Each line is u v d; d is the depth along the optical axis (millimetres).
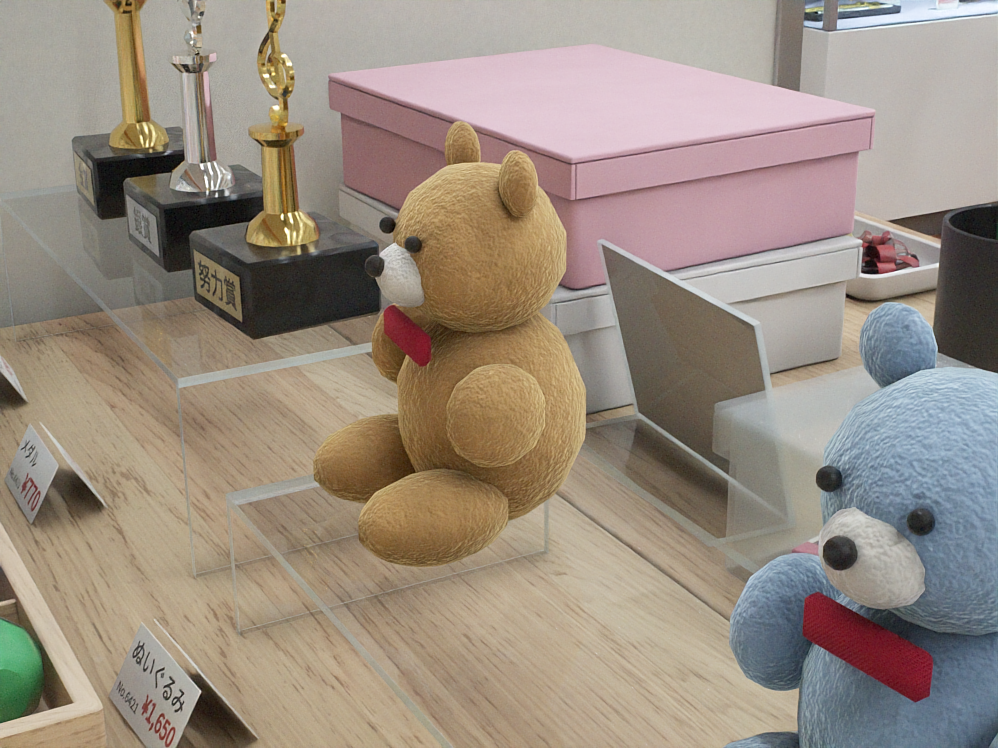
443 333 542
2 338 944
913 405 338
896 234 1067
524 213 509
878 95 3721
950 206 3948
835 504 347
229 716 564
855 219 1101
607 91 909
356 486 570
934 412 334
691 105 869
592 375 814
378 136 938
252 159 1033
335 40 1035
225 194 765
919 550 329
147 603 641
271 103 1027
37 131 961
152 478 754
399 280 523
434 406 535
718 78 944
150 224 764
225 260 673
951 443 328
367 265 526
